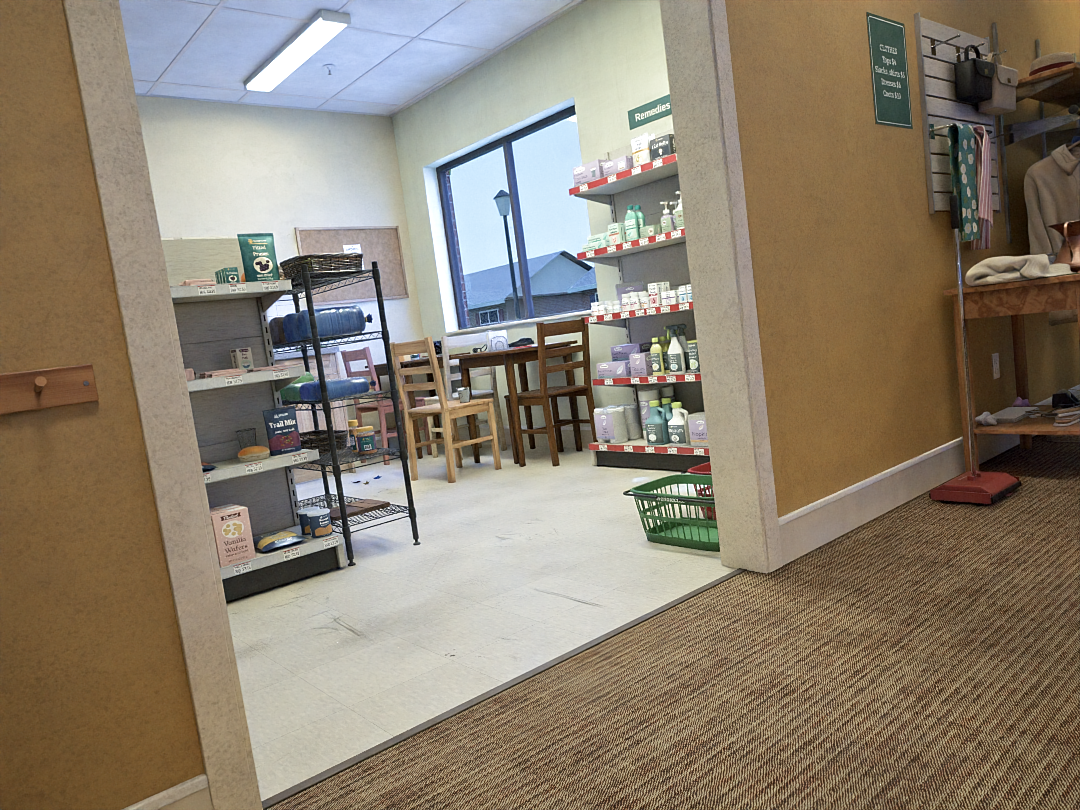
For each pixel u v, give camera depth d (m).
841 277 2.729
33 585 1.200
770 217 2.457
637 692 1.759
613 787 1.412
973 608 1.968
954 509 2.827
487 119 5.574
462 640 2.201
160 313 1.303
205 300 3.111
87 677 1.246
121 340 1.280
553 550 2.979
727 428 2.437
